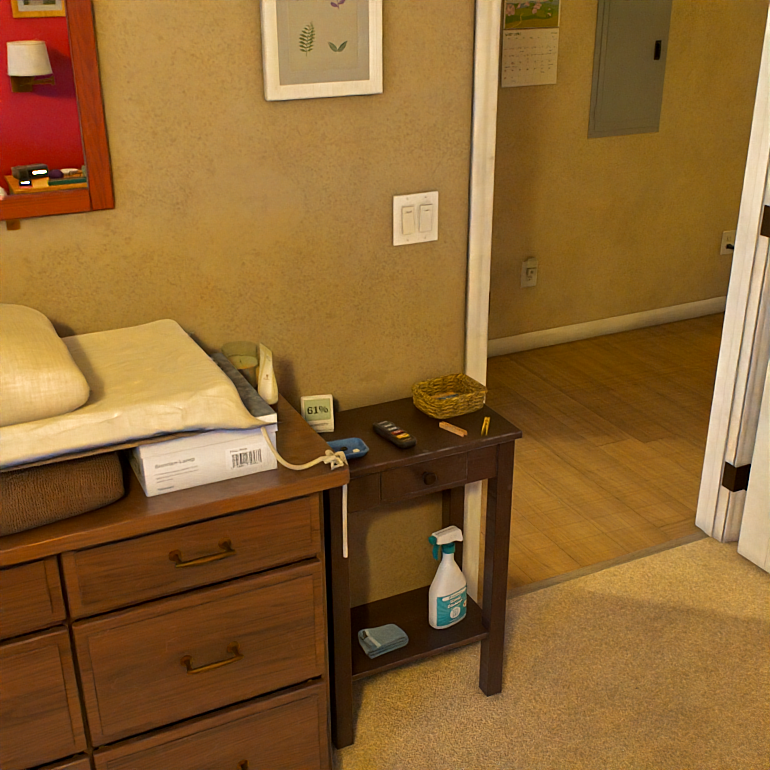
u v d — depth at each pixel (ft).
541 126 14.296
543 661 8.780
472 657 8.835
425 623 8.232
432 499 8.562
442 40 7.046
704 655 8.844
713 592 9.711
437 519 8.671
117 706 6.007
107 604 5.730
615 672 8.642
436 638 8.051
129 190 6.468
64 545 5.259
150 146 6.424
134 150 6.389
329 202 7.121
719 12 14.937
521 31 13.584
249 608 6.173
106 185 6.315
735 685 8.481
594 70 14.327
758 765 7.648
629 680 8.546
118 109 6.254
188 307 6.942
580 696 8.366
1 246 6.247
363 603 8.651
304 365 7.521
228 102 6.541
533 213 14.790
